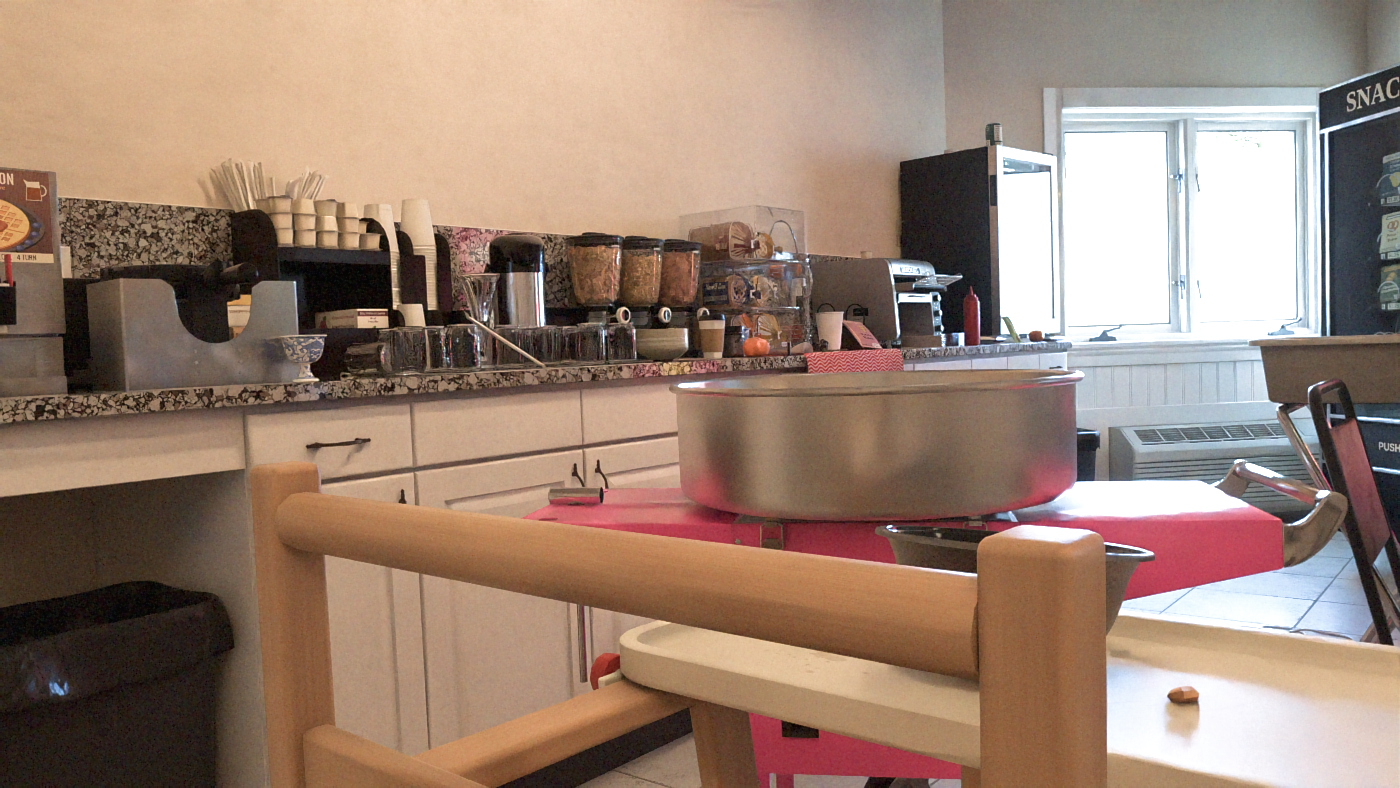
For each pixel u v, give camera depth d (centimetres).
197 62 221.1
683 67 343.6
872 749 125.4
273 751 49.0
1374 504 180.5
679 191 342.6
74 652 149.2
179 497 181.7
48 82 198.9
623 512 138.3
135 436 153.3
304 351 173.8
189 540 180.4
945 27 486.5
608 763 239.2
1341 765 50.4
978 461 115.3
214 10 223.8
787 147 389.8
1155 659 68.1
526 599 210.1
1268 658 67.3
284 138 236.6
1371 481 184.4
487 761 59.8
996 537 25.1
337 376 217.0
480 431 200.8
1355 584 382.1
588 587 34.1
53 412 141.6
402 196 261.0
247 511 167.4
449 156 271.9
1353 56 508.5
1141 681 63.9
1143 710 59.0
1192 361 506.1
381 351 203.6
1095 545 24.9
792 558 29.7
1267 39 503.4
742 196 368.7
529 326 260.7
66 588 202.3
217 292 168.2
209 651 166.7
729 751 77.3
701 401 126.6
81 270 202.2
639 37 327.2
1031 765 24.5
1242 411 510.5
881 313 378.2
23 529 196.4
